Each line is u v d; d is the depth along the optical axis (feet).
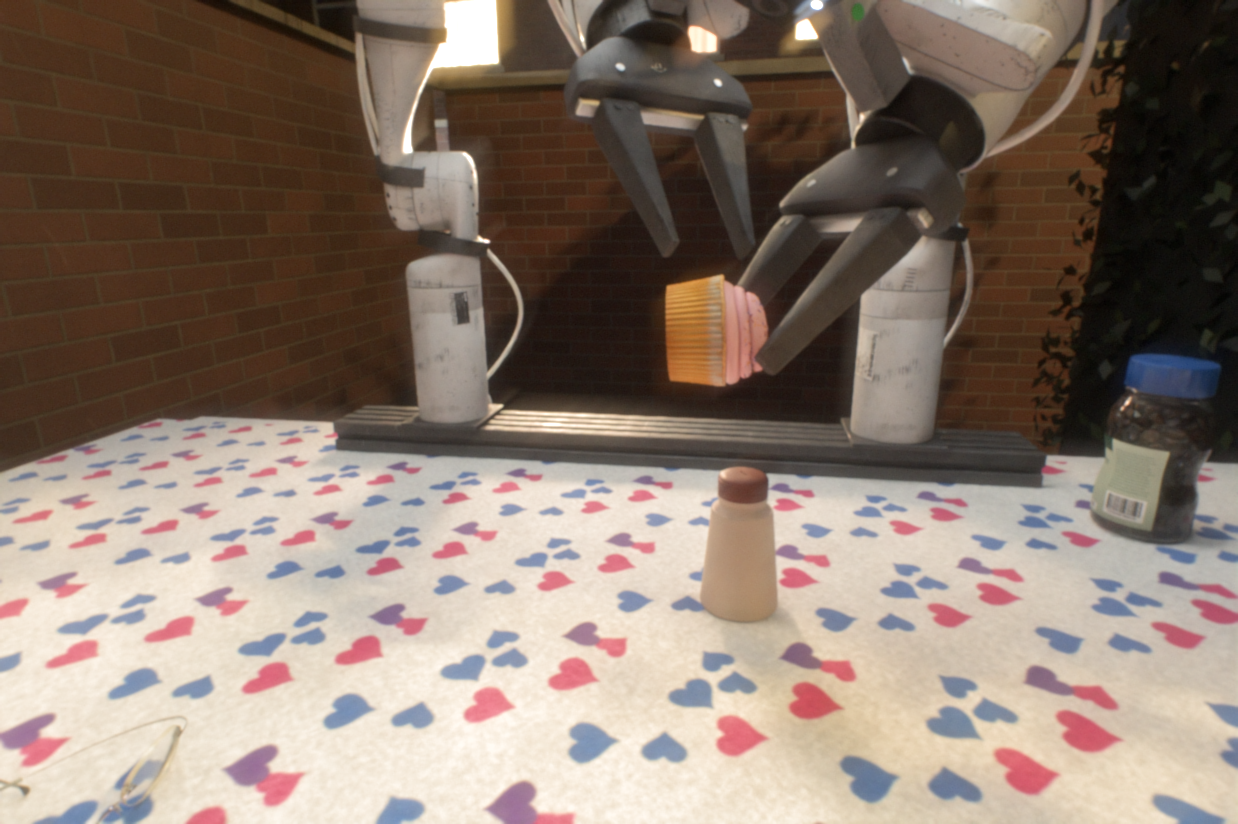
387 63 2.413
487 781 1.240
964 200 1.152
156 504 2.482
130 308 5.860
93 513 2.412
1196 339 5.491
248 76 7.149
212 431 3.340
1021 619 1.711
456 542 2.159
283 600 1.842
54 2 5.127
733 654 1.590
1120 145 6.490
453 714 1.409
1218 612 1.730
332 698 1.461
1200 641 1.614
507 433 2.857
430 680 1.514
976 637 1.641
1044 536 2.146
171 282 6.273
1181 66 5.805
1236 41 5.162
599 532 2.214
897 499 2.439
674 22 1.439
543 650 1.614
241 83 7.053
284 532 2.245
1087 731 1.340
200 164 6.559
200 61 6.515
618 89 1.371
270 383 7.655
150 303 6.057
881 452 2.588
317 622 1.739
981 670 1.523
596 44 1.507
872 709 1.407
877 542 2.122
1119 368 6.581
